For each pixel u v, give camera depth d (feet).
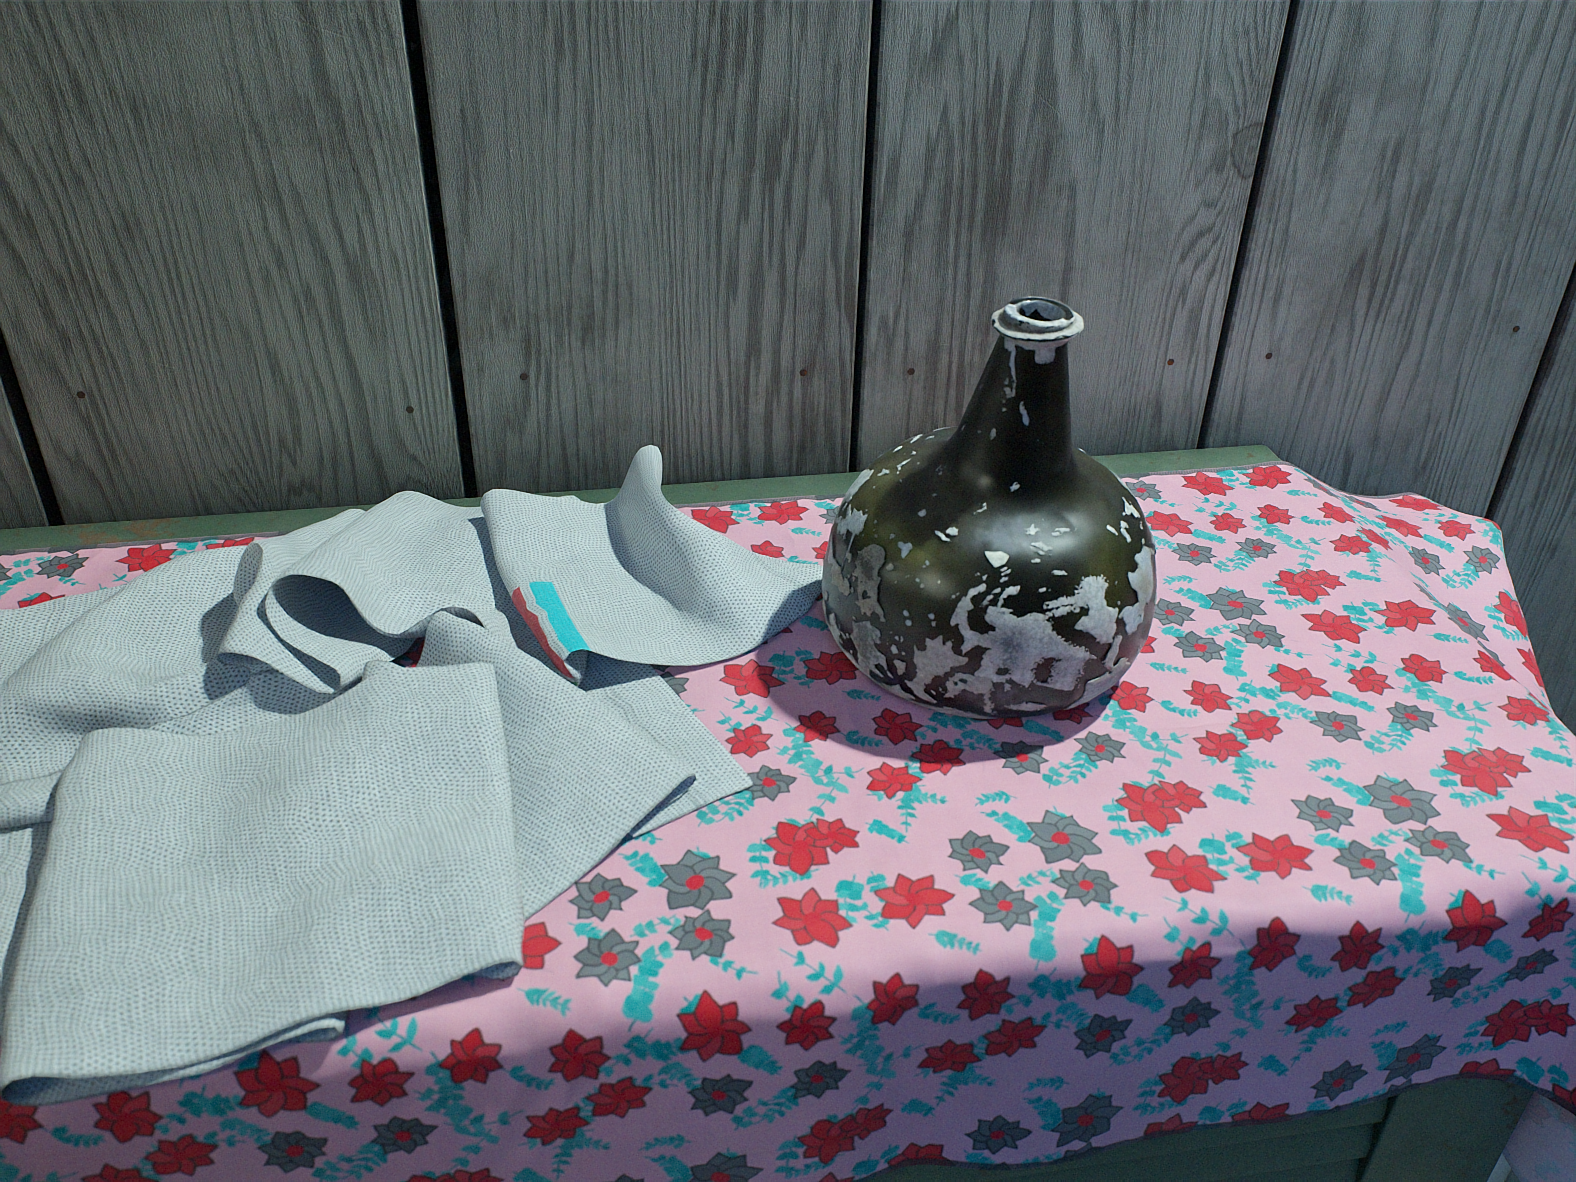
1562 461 2.723
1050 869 1.593
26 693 1.718
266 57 1.911
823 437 2.401
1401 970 1.597
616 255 2.154
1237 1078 1.664
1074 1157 1.674
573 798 1.634
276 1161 1.436
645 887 1.559
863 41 2.037
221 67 1.908
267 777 1.636
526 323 2.191
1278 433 2.568
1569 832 1.654
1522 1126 1.987
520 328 2.194
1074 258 2.293
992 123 2.141
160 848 1.546
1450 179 2.335
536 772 1.673
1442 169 2.322
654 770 1.661
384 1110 1.419
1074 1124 1.638
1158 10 2.087
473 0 1.914
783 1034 1.464
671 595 2.050
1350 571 2.168
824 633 1.998
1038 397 1.667
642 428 2.330
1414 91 2.235
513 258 2.128
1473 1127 1.956
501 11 1.929
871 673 1.818
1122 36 2.100
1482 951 1.608
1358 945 1.562
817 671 1.917
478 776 1.635
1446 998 1.656
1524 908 1.585
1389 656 1.973
